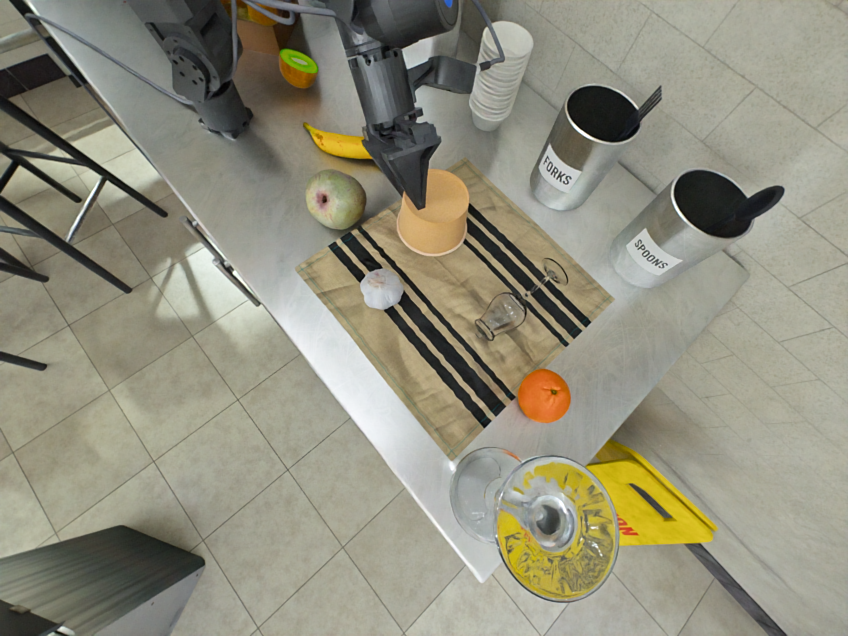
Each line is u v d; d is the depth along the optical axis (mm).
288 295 435
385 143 438
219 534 1101
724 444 779
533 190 518
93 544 924
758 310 545
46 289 1302
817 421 582
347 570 1101
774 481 733
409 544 1140
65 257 1348
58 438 1146
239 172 488
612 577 1163
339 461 1202
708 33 400
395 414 400
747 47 383
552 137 445
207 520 1110
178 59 394
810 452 627
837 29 331
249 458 1179
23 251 1341
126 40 549
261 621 1039
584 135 400
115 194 1457
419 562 1126
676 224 382
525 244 491
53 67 1583
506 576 1135
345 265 455
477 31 622
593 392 431
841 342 486
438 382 416
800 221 440
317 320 428
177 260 1387
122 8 571
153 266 1369
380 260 462
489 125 540
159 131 498
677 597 1161
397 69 348
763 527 849
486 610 1100
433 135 352
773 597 1002
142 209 1446
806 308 493
